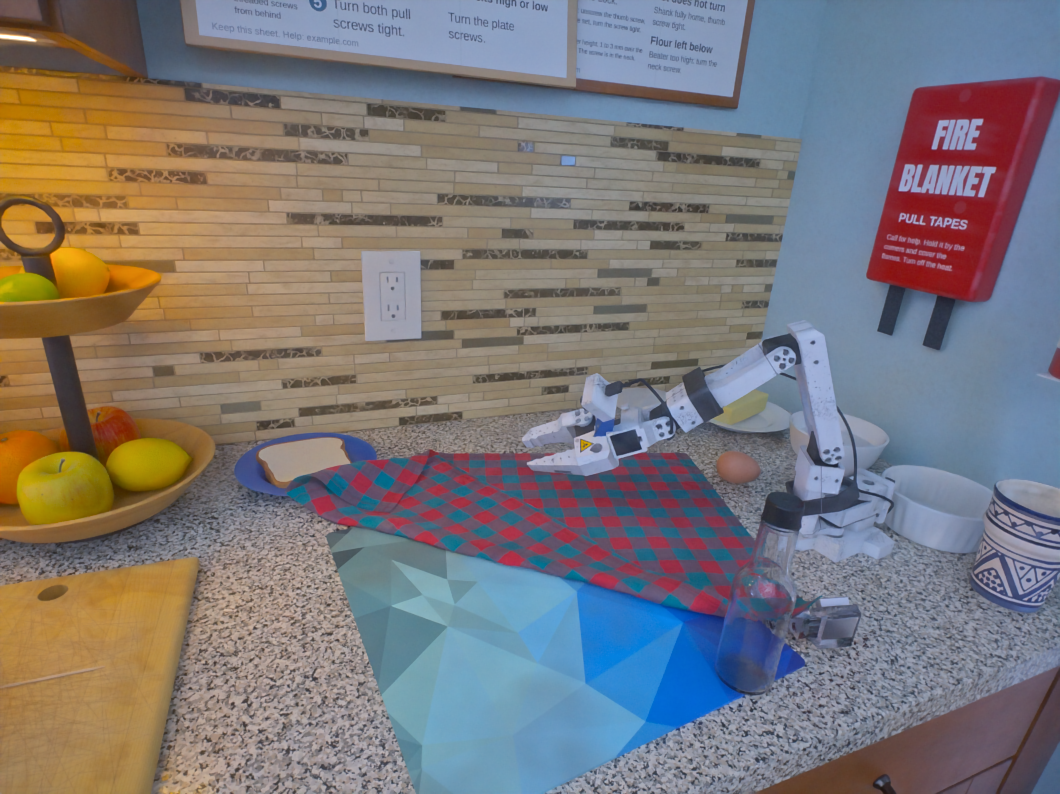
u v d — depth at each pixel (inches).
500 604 21.88
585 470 25.74
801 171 39.34
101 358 28.86
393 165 30.51
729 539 26.70
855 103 35.22
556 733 17.03
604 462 25.32
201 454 27.51
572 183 34.37
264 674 18.47
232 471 29.87
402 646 19.73
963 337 30.71
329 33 26.02
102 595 20.35
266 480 28.53
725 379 24.02
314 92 28.35
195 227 28.31
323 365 32.93
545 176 33.67
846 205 36.42
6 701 16.31
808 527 25.37
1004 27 27.68
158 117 26.26
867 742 18.61
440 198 31.97
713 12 33.51
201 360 30.54
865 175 35.05
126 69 22.89
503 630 20.67
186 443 28.68
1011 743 25.68
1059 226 26.43
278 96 27.62
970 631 22.05
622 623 21.32
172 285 28.85
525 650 19.88
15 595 20.09
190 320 29.68
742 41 34.80
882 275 32.92
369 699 17.85
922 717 19.45
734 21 34.15
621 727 17.33
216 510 26.60
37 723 15.76
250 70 27.11
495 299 35.26
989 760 25.43
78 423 24.17
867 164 34.87
